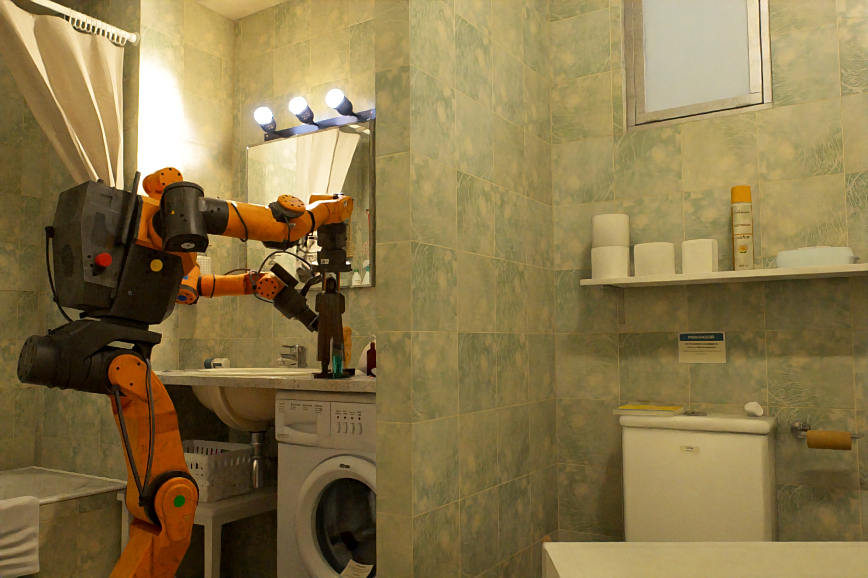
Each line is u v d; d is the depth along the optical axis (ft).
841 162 6.135
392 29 5.463
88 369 5.527
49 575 7.849
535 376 7.020
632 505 6.346
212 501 7.938
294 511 7.030
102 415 9.129
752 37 6.673
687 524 6.085
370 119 8.833
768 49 6.605
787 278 6.184
